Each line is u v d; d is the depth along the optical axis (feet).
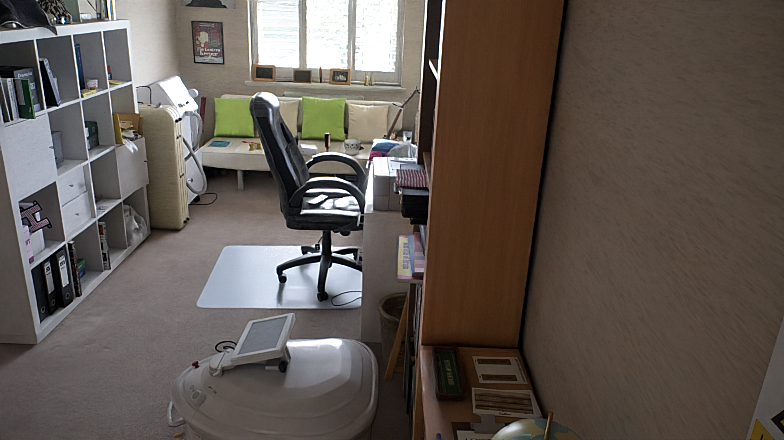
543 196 5.158
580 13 4.355
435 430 4.452
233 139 18.523
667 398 2.805
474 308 5.455
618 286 3.442
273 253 13.637
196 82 20.077
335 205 11.941
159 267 12.717
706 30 2.597
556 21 4.593
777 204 2.078
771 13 2.156
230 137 18.744
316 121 18.647
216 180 18.592
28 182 9.384
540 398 4.980
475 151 4.947
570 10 4.604
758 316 2.156
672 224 2.829
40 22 9.875
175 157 14.044
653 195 3.042
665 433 2.810
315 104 18.674
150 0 17.287
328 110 18.641
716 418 2.394
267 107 10.840
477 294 5.405
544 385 4.878
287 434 6.131
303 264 12.256
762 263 2.146
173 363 9.522
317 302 11.586
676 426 2.710
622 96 3.503
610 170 3.641
